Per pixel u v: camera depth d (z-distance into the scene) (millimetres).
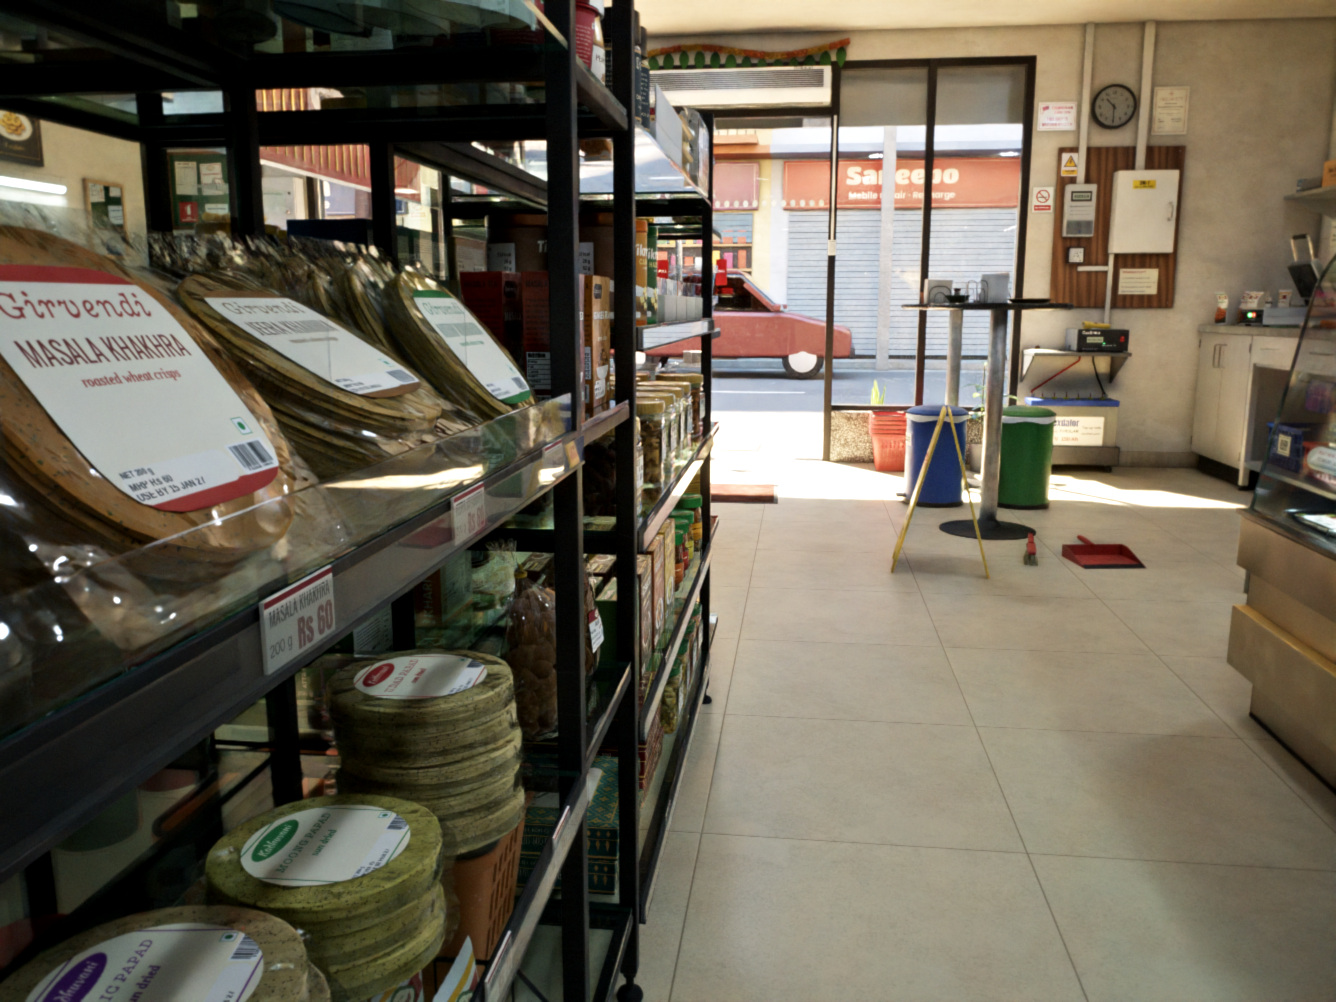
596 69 1187
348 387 606
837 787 2192
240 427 482
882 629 3265
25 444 359
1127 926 1696
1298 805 2106
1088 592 3684
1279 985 1546
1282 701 2250
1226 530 4701
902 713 2590
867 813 2079
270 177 6932
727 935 1675
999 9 5860
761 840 1974
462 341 872
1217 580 3843
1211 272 6294
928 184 6416
